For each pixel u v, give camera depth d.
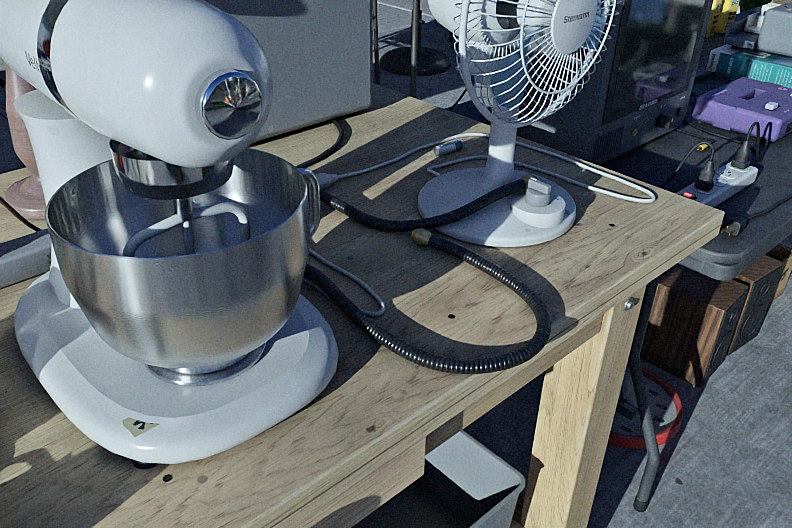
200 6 0.455
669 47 1.333
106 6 0.465
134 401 0.585
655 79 1.347
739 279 1.941
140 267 0.483
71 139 0.619
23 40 0.530
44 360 0.635
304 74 1.121
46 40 0.496
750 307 1.976
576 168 1.070
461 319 0.745
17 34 0.538
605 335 0.987
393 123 1.220
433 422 0.653
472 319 0.746
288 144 1.137
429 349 0.703
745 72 1.798
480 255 0.855
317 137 1.163
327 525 0.680
